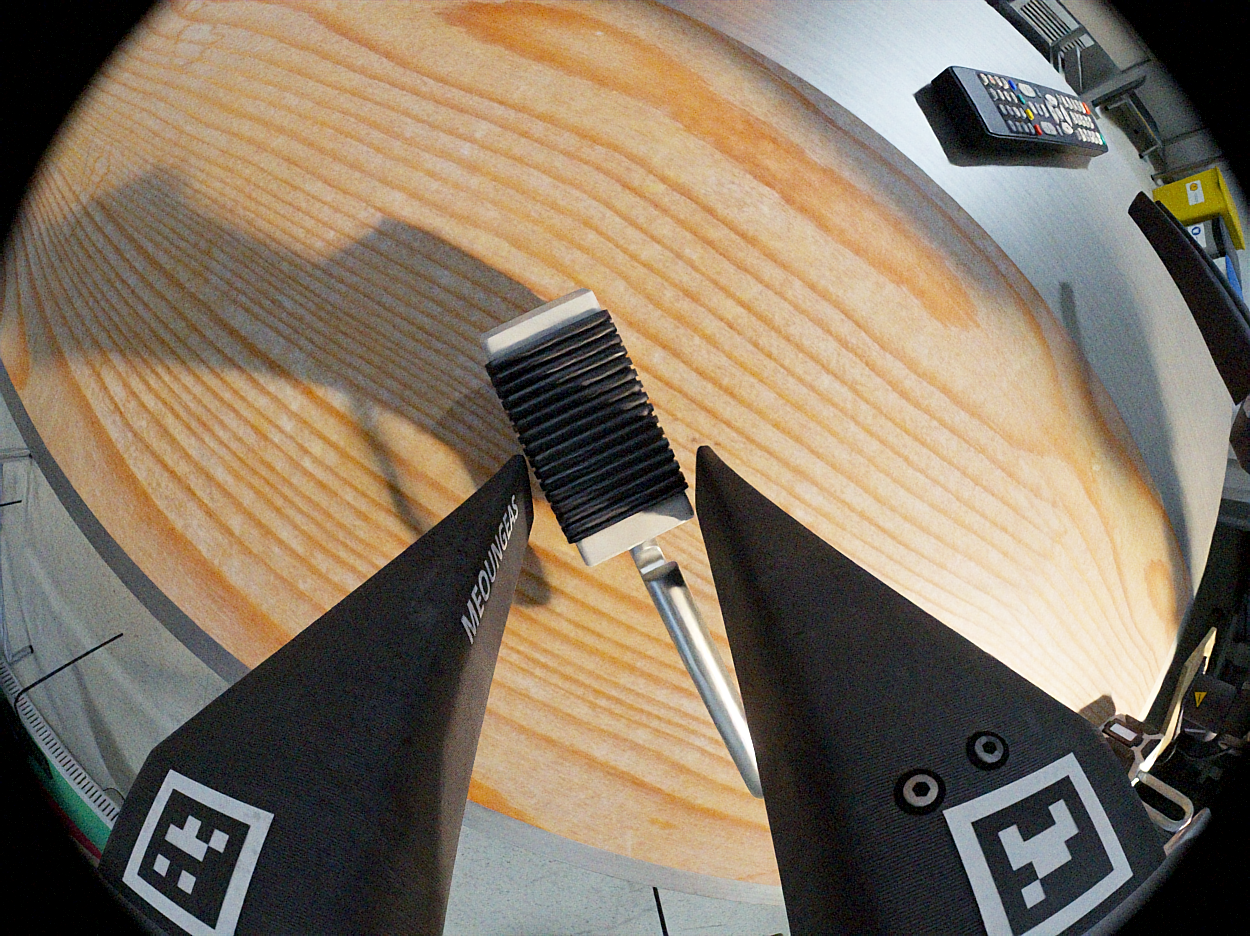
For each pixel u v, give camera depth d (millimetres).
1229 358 90
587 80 160
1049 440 203
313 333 157
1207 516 259
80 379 136
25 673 804
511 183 162
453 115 155
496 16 151
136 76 111
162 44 111
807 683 50
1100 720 244
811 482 186
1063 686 226
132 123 120
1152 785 158
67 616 876
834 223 178
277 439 159
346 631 58
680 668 186
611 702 184
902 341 186
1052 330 198
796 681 51
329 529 165
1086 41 852
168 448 151
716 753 192
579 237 167
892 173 179
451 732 57
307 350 158
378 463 165
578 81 160
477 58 153
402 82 150
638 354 173
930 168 184
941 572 198
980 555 201
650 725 187
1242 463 85
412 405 165
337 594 167
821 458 185
